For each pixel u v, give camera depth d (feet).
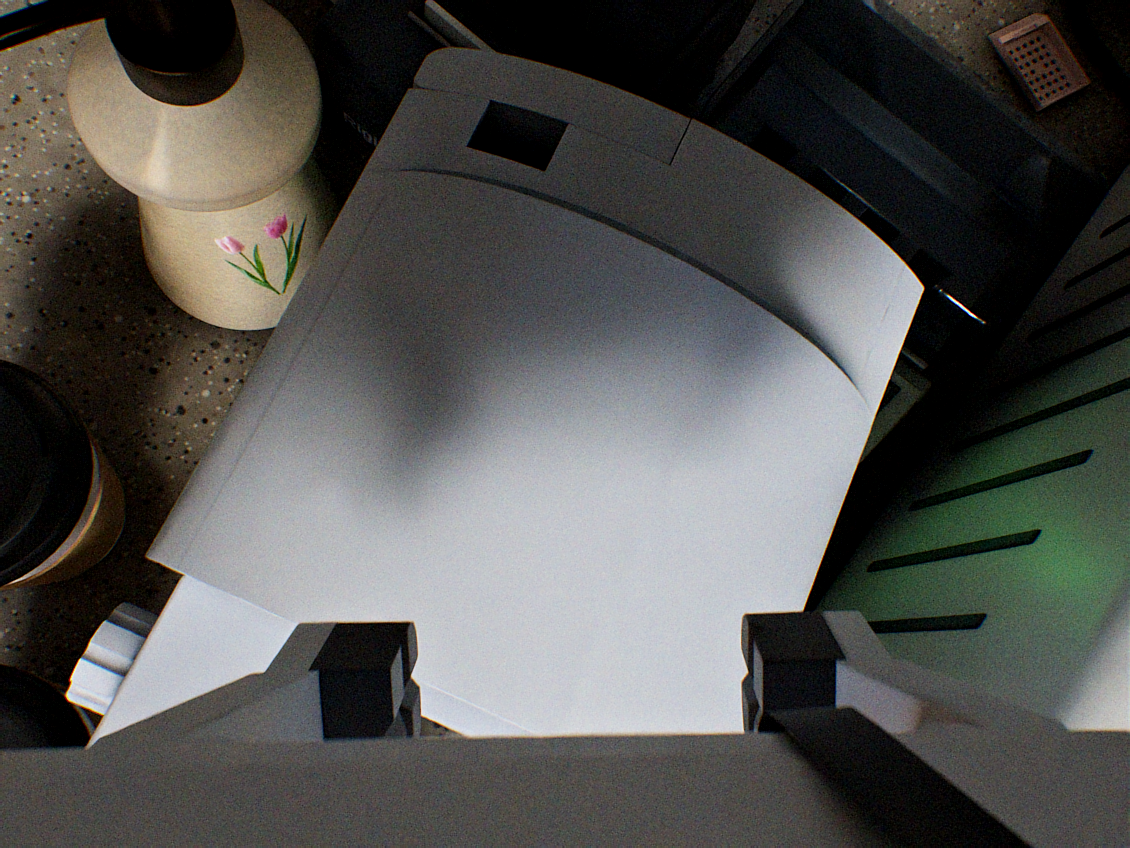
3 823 0.256
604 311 0.644
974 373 1.498
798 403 0.685
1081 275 1.327
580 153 0.741
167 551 0.656
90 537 1.067
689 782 0.261
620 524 0.620
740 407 0.660
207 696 0.377
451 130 0.762
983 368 1.430
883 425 1.257
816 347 0.694
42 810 0.260
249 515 0.629
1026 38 1.633
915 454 1.457
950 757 0.269
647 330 0.646
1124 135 1.626
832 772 0.251
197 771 0.274
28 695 0.911
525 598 0.598
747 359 0.665
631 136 0.747
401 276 0.667
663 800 0.254
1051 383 1.157
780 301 0.747
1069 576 0.826
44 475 0.931
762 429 0.668
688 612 0.634
